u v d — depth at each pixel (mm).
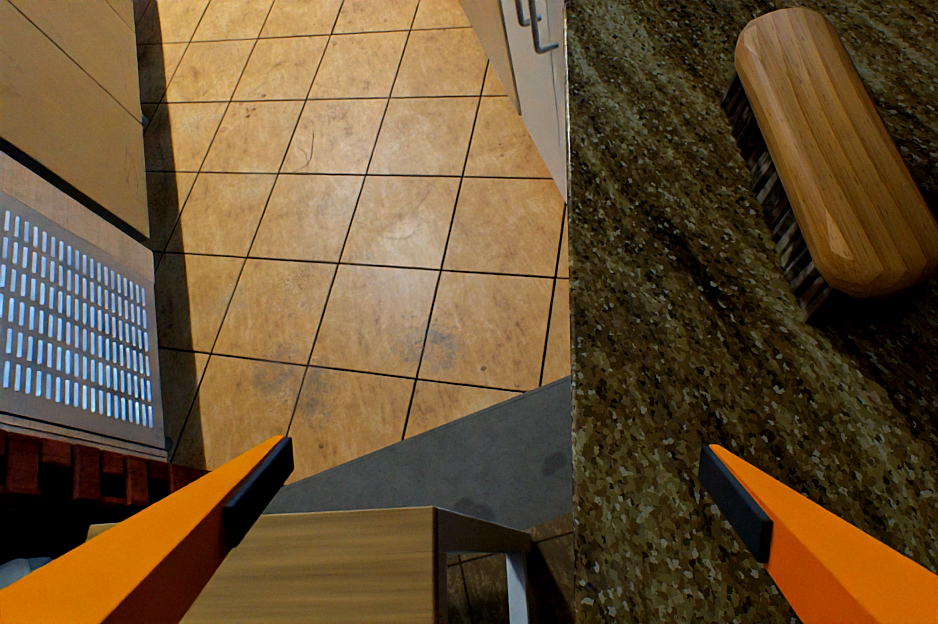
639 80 424
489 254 1440
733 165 378
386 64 1811
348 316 1453
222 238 1656
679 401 323
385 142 1673
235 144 1809
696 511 298
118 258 1316
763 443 305
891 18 399
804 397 310
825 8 414
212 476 114
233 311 1539
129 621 78
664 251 363
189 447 1397
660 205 377
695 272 353
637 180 389
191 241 1677
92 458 1002
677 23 439
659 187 383
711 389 322
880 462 289
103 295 1212
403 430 1299
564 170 1191
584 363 344
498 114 1624
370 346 1404
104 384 1113
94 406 1062
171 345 1536
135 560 86
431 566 450
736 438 308
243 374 1450
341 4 1989
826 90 309
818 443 299
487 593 1118
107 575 82
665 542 295
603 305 357
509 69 1324
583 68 441
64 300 1098
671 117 404
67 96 1371
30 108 1226
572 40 455
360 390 1361
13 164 1115
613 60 437
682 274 354
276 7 2061
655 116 407
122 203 1415
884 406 299
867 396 303
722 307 340
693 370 328
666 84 417
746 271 346
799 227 301
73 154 1304
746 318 334
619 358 341
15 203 1077
